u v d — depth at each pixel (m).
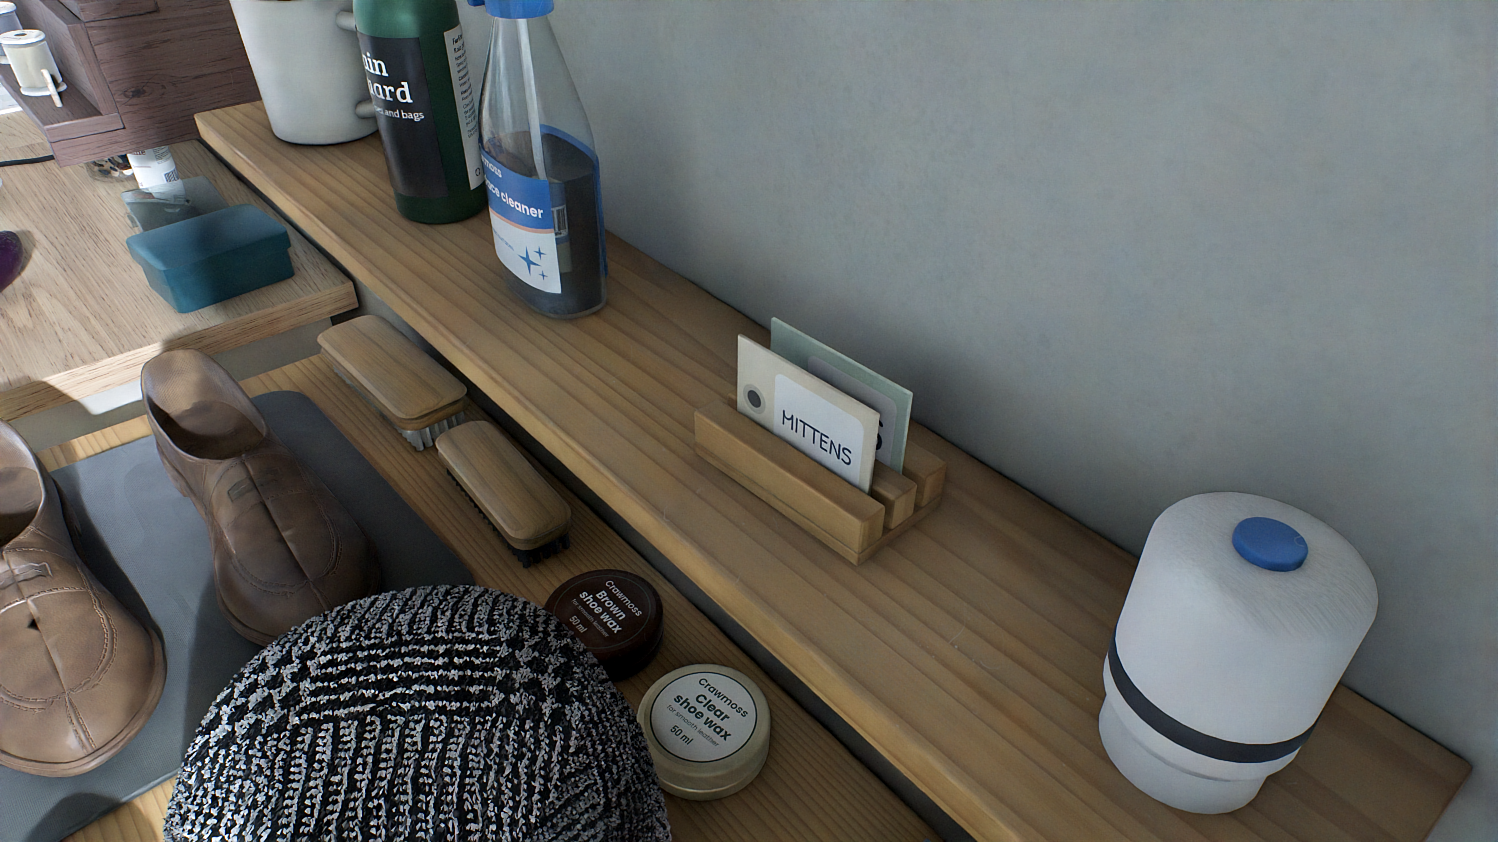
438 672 0.391
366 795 0.352
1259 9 0.266
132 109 0.851
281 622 0.595
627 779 0.416
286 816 0.348
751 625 0.353
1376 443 0.287
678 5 0.448
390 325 0.841
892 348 0.428
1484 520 0.273
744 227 0.474
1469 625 0.288
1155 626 0.261
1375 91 0.253
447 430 0.781
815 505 0.364
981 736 0.305
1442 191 0.250
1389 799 0.291
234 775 0.362
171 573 0.660
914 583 0.355
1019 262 0.358
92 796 0.533
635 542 0.723
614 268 0.536
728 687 0.568
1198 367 0.320
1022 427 0.388
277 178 0.618
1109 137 0.312
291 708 0.377
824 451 0.371
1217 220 0.296
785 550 0.367
